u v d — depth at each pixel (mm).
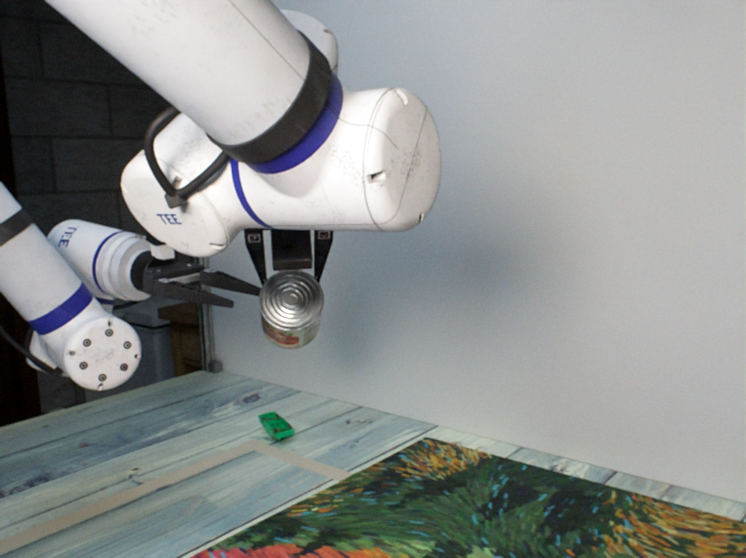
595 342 1193
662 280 1106
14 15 2511
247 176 508
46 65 2607
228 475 1236
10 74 2515
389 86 1399
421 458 1279
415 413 1475
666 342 1115
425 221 1388
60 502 1154
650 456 1159
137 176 535
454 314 1374
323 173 466
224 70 384
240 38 380
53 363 1032
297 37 423
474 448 1318
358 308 1538
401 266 1443
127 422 1521
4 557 990
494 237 1292
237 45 380
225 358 1879
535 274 1248
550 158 1199
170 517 1090
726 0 994
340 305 1573
